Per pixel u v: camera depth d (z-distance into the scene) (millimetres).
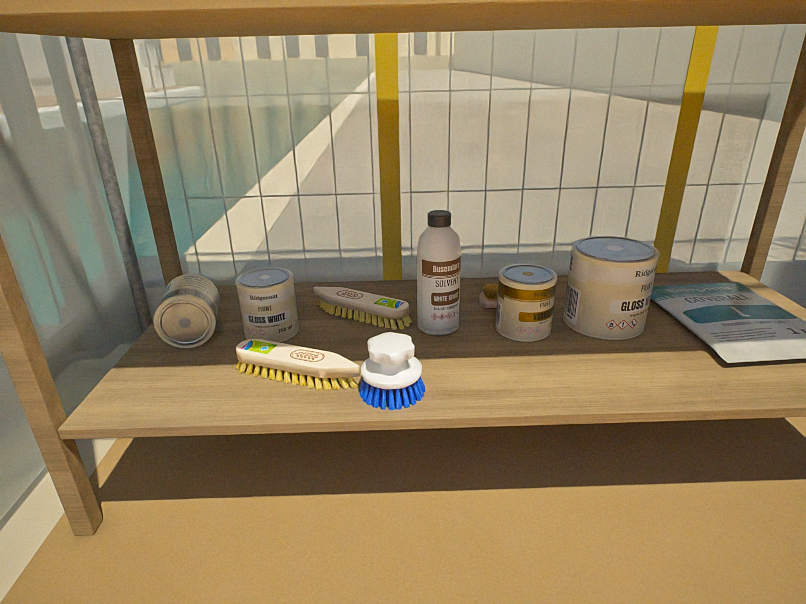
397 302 1080
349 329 1071
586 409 812
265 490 969
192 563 830
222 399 857
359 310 1091
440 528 882
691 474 982
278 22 722
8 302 703
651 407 813
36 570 825
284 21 707
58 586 798
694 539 850
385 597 771
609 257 961
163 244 1224
